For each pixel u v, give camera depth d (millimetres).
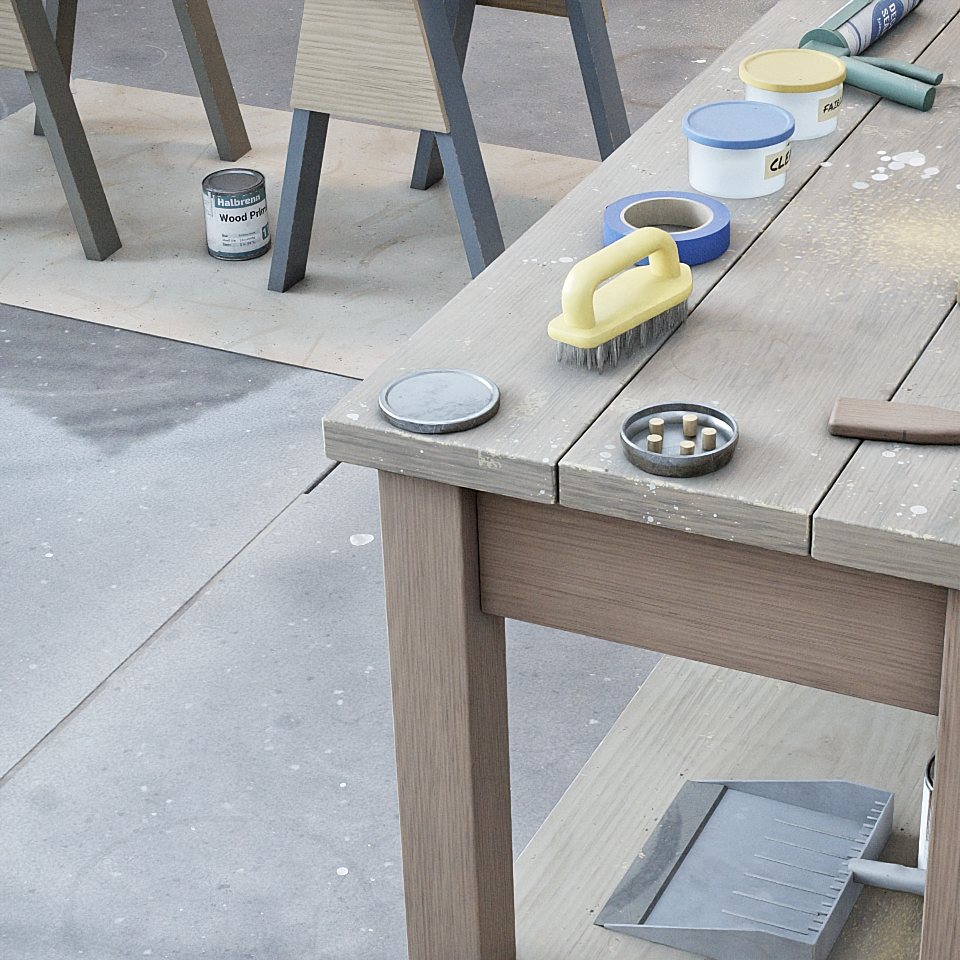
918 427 1774
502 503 1887
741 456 1776
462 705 1971
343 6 3643
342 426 1849
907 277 2039
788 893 2255
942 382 1867
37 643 3083
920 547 1672
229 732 2897
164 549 3278
